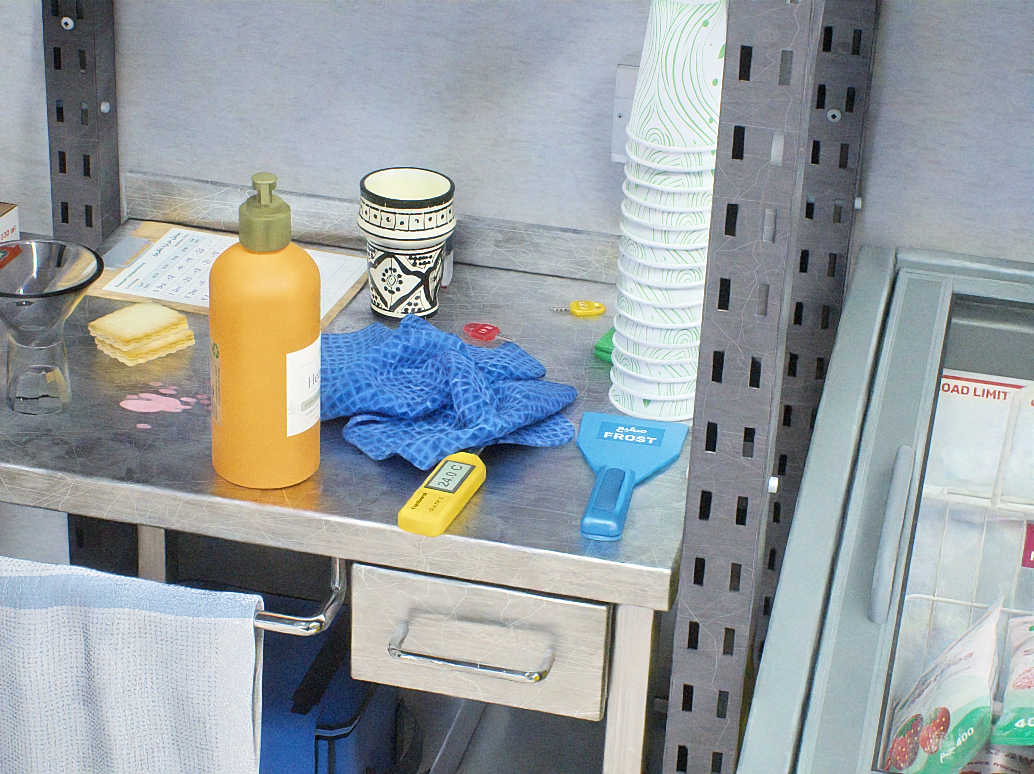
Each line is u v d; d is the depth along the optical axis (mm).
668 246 1744
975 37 1936
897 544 1568
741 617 1529
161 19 2107
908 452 1639
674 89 1697
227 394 1658
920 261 1924
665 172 1723
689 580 1526
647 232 1749
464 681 1690
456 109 2076
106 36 2093
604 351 1903
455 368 1764
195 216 2115
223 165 2155
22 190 2218
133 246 2057
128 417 1780
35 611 1685
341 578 1685
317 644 2132
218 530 1685
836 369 1762
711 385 1461
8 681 1725
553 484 1713
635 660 1675
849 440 1689
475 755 1991
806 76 1361
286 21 2078
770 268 1418
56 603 1683
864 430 1713
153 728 1713
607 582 1624
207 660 1670
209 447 1742
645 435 1779
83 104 2107
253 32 2091
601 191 2076
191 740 1706
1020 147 1967
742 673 1548
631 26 2003
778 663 1518
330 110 2105
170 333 1885
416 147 2101
